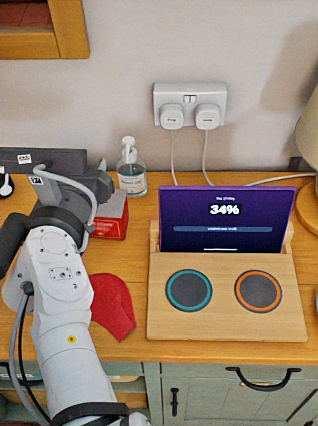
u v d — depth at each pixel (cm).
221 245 88.3
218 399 111.4
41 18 76.6
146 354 78.5
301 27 77.9
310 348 78.4
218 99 86.4
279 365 87.0
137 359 79.3
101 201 71.7
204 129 89.7
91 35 80.2
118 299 83.9
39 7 75.0
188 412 123.1
